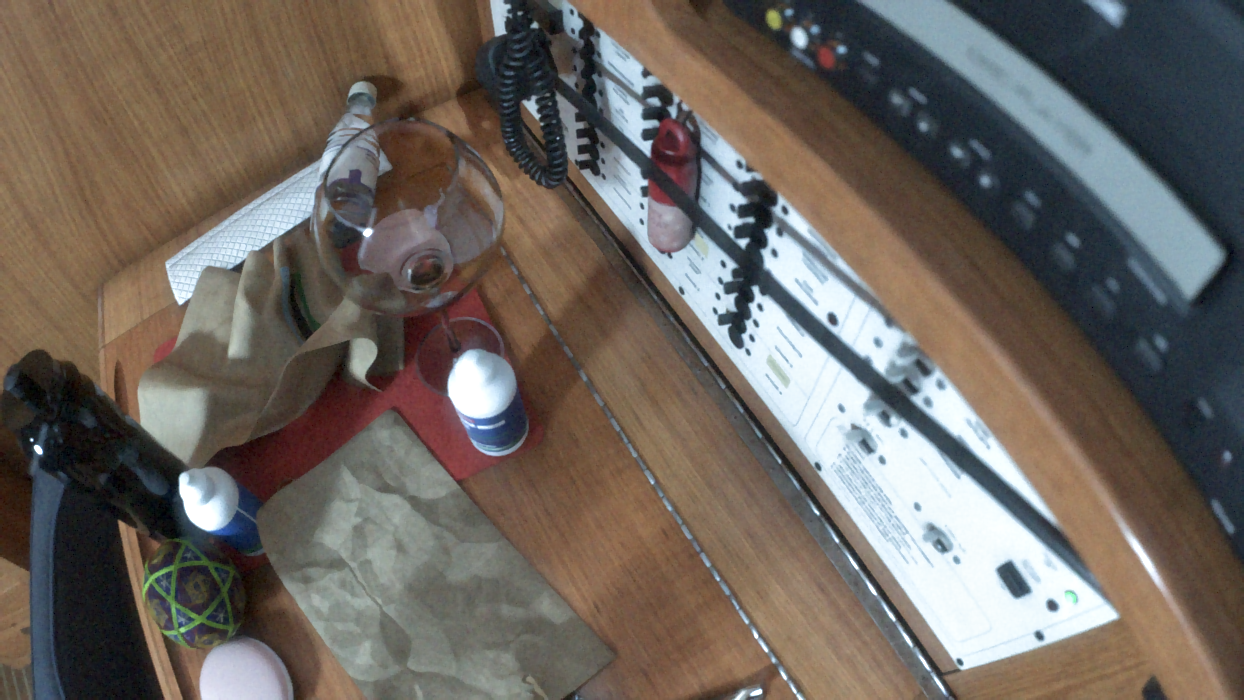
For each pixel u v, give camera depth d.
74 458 0.306
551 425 0.532
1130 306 0.153
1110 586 0.166
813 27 0.221
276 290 0.538
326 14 0.574
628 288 0.601
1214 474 0.137
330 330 0.476
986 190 0.189
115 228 0.586
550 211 0.650
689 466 0.514
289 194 0.650
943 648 0.400
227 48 0.532
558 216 0.646
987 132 0.177
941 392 0.302
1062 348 0.187
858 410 0.380
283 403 0.487
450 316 0.583
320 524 0.480
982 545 0.315
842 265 0.332
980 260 0.205
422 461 0.509
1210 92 0.099
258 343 0.546
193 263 0.604
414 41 0.661
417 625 0.446
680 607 0.457
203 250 0.614
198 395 0.506
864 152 0.231
